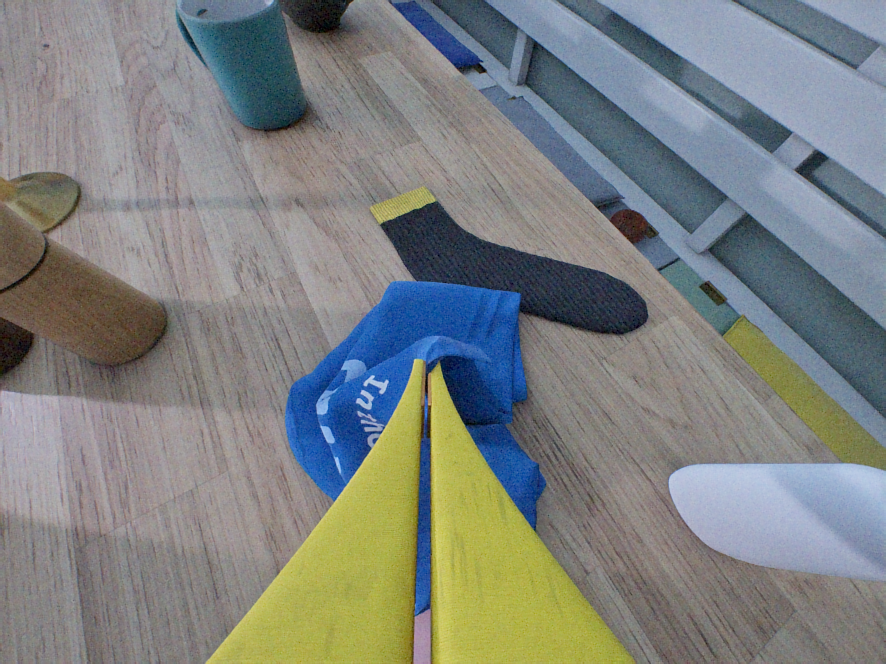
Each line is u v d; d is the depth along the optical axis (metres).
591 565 0.193
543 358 0.249
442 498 0.071
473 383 0.216
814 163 0.505
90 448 0.205
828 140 0.442
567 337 0.258
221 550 0.186
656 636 0.180
